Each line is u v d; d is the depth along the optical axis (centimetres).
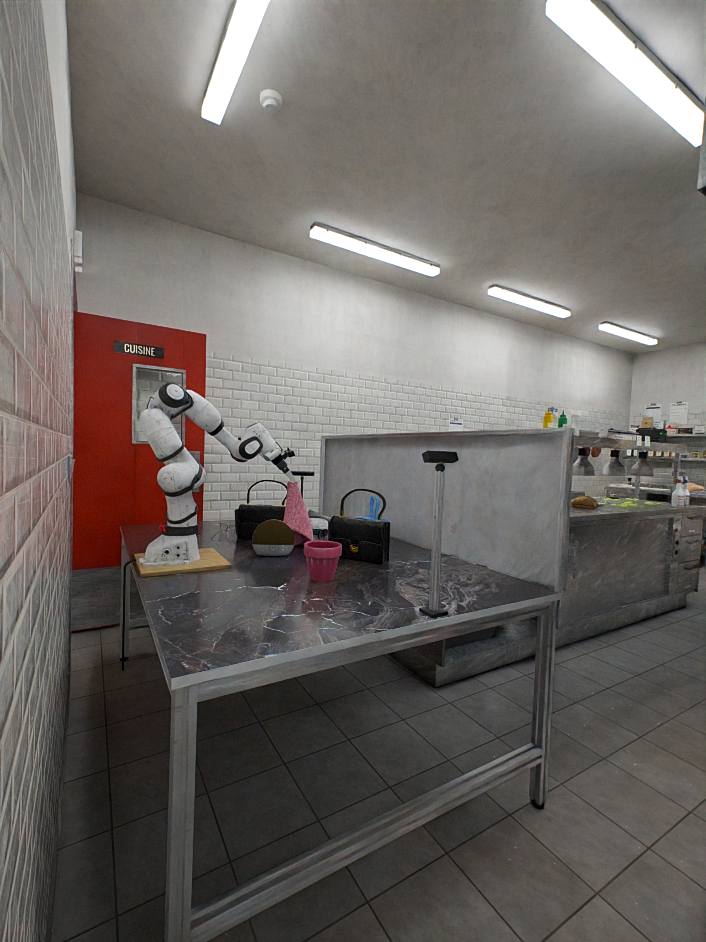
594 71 186.2
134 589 301.6
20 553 49.8
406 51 179.4
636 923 120.4
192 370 312.9
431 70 187.6
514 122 214.5
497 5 160.7
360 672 246.9
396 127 220.0
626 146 228.8
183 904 92.6
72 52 186.8
